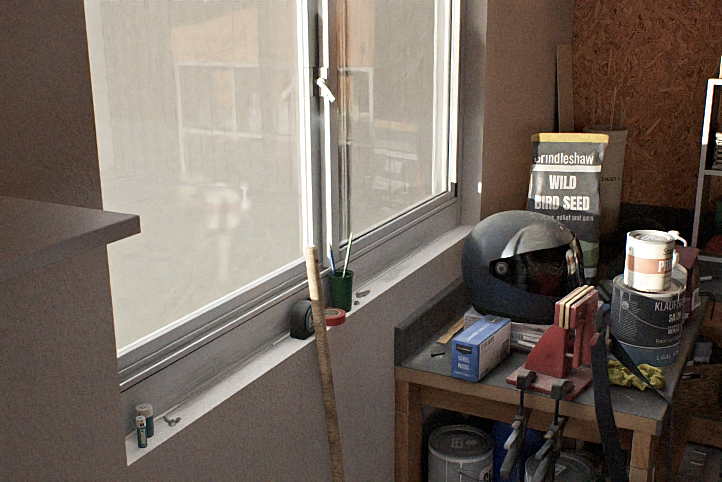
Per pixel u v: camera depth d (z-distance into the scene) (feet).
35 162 3.410
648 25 10.157
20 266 2.380
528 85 9.228
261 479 5.268
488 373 6.720
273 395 5.272
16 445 3.502
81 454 3.844
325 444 5.983
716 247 9.488
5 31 3.209
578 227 8.350
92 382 3.850
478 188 8.277
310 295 5.545
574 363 6.423
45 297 3.543
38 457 3.617
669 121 10.317
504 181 8.890
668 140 10.377
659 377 6.370
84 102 3.602
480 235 7.027
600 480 7.121
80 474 3.854
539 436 7.409
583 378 6.528
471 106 8.101
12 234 2.572
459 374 6.593
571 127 10.672
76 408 3.781
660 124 10.374
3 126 3.253
